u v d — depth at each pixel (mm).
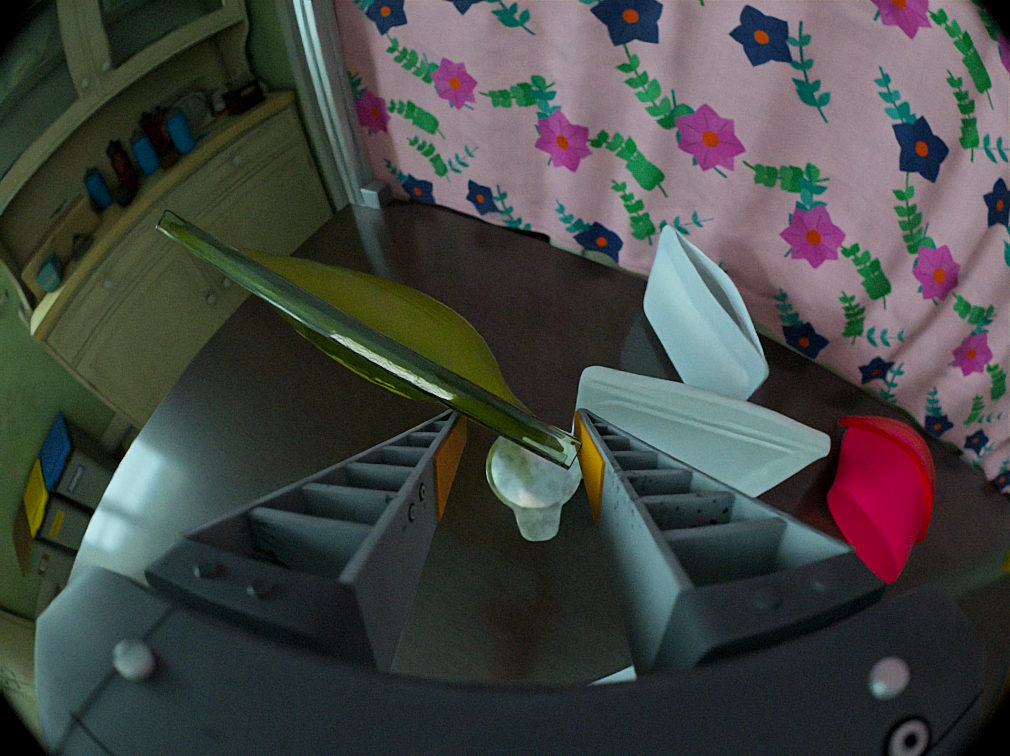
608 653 293
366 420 427
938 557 263
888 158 214
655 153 381
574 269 539
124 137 786
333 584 50
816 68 205
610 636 302
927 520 264
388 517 73
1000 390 222
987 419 269
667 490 97
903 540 247
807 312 410
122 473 381
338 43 409
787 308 433
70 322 648
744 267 433
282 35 859
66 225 591
